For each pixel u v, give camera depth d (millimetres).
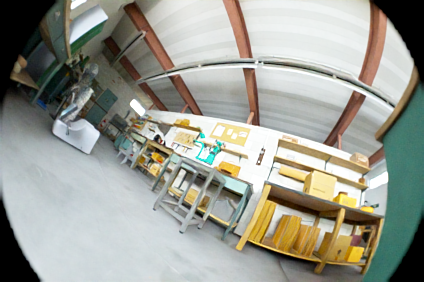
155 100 5157
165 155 3149
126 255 330
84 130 942
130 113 5889
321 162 1813
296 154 2083
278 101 2612
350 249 567
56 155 438
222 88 3138
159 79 3852
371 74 529
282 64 1461
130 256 341
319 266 606
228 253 895
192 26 1688
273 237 1427
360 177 1281
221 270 569
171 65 2951
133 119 6055
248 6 1002
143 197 1305
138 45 2485
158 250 524
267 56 1770
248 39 1610
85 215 346
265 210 1226
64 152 591
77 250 143
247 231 1149
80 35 488
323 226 1284
